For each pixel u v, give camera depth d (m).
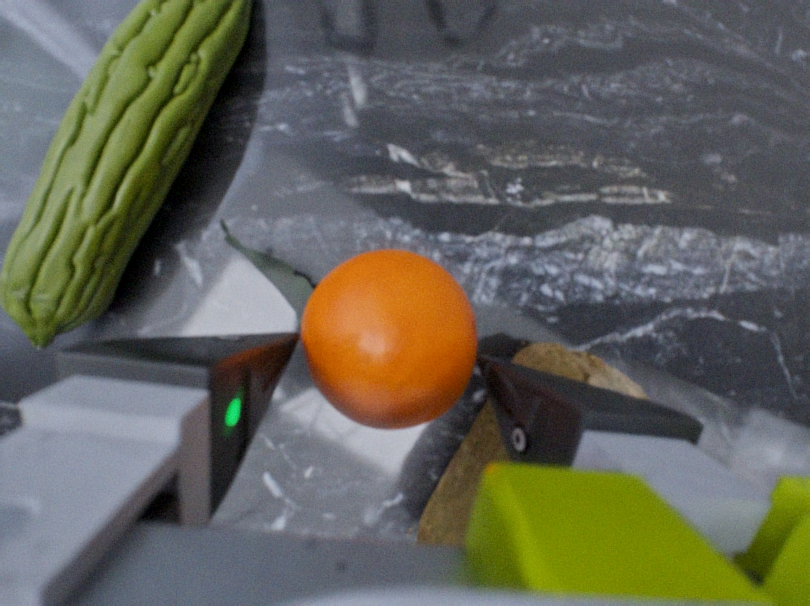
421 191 0.153
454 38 0.158
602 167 0.168
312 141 0.147
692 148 0.176
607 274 0.166
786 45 0.189
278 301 0.143
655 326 0.169
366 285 0.088
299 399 0.143
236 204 0.141
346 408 0.090
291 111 0.146
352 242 0.148
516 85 0.162
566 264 0.163
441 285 0.094
